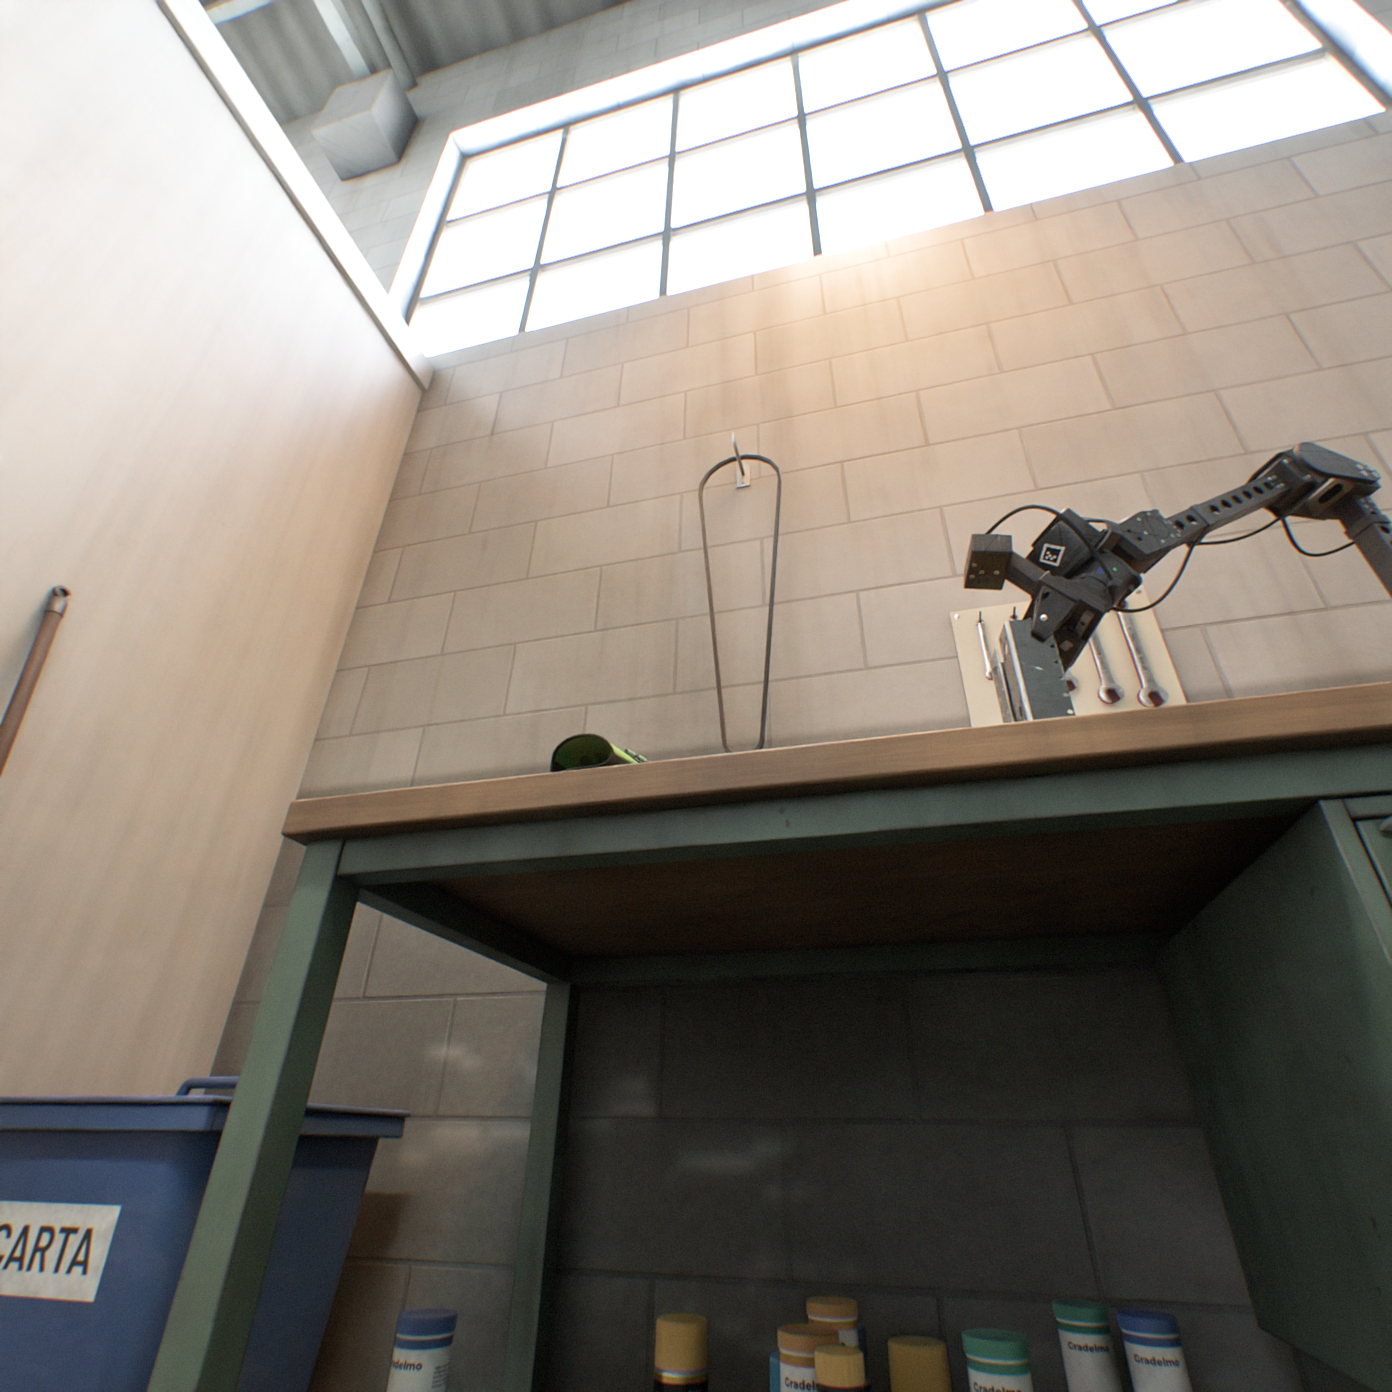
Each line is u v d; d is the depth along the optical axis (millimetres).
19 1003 1159
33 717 1228
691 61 3327
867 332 2045
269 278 1869
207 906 1490
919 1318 1002
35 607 1251
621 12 3793
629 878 905
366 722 1806
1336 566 1370
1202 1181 996
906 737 663
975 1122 1093
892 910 1009
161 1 1642
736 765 693
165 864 1416
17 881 1177
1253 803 591
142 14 1602
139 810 1380
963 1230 1035
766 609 1662
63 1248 879
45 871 1217
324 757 1785
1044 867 850
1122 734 614
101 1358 815
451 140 3566
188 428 1585
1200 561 1446
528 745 1645
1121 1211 1002
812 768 671
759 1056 1212
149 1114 913
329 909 765
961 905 984
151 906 1380
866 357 1995
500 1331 1117
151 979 1363
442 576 1999
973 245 2114
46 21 1395
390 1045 1384
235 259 1770
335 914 772
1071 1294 974
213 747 1548
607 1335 1081
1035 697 769
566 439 2156
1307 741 586
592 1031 1301
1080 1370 814
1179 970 936
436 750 1706
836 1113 1145
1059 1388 934
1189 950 893
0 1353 846
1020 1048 1125
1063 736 626
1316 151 1939
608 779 721
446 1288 1164
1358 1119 581
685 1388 868
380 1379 1126
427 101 3883
